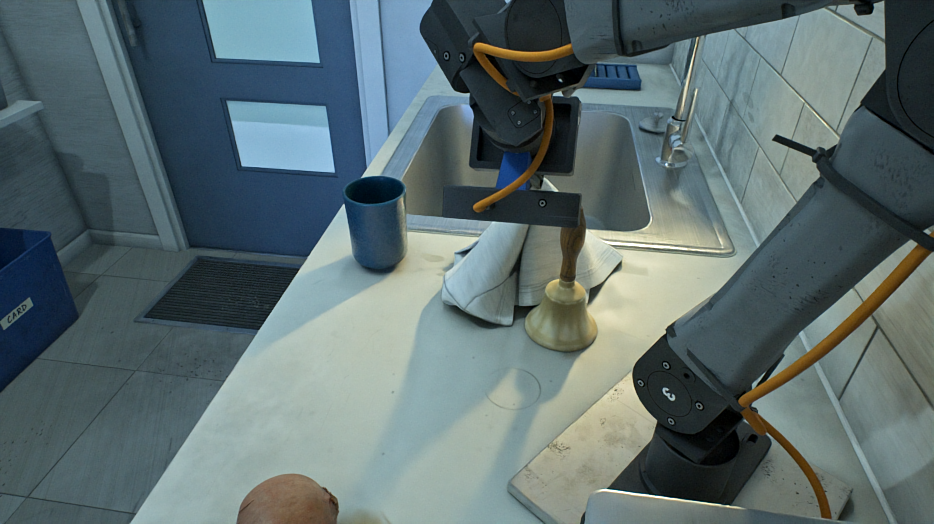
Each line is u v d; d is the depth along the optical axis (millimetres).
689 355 381
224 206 2284
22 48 2006
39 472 1538
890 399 486
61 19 1925
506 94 449
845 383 557
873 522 467
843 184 271
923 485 437
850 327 289
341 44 1851
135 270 2298
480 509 476
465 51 451
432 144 1193
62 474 1534
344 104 1965
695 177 973
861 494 488
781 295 320
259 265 2318
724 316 354
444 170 1316
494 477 501
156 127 2128
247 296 2152
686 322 380
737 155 928
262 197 2232
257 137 2107
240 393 580
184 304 2113
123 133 2117
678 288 724
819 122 657
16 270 1768
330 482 497
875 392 507
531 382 593
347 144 2048
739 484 469
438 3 457
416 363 615
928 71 222
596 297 708
